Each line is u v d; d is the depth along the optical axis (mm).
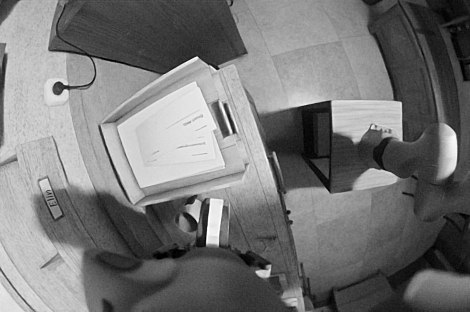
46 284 91
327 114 850
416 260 1200
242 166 363
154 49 558
